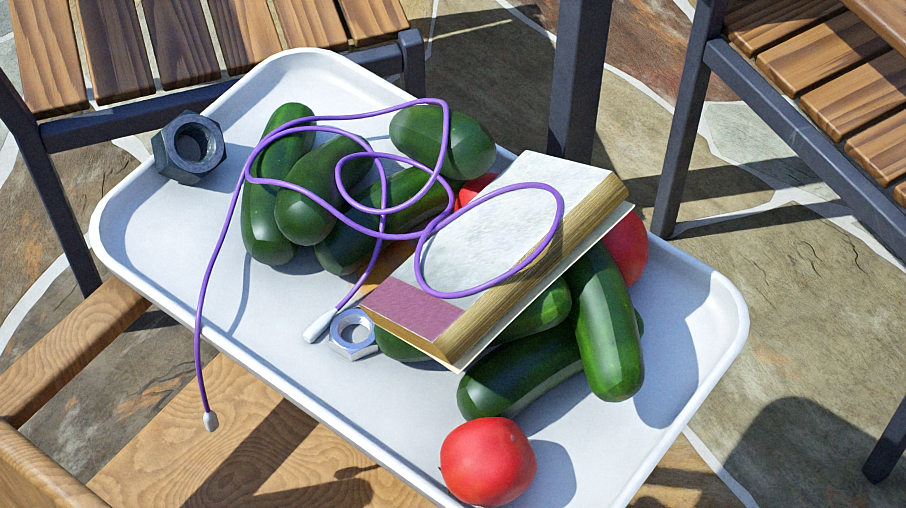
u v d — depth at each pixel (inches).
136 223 38.65
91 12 62.33
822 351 71.14
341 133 38.45
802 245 75.39
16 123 57.21
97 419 68.85
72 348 36.35
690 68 63.96
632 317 33.17
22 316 72.81
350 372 35.59
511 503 33.28
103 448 67.83
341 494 41.80
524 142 80.10
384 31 61.52
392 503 41.61
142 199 39.11
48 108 58.73
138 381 70.22
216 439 42.98
